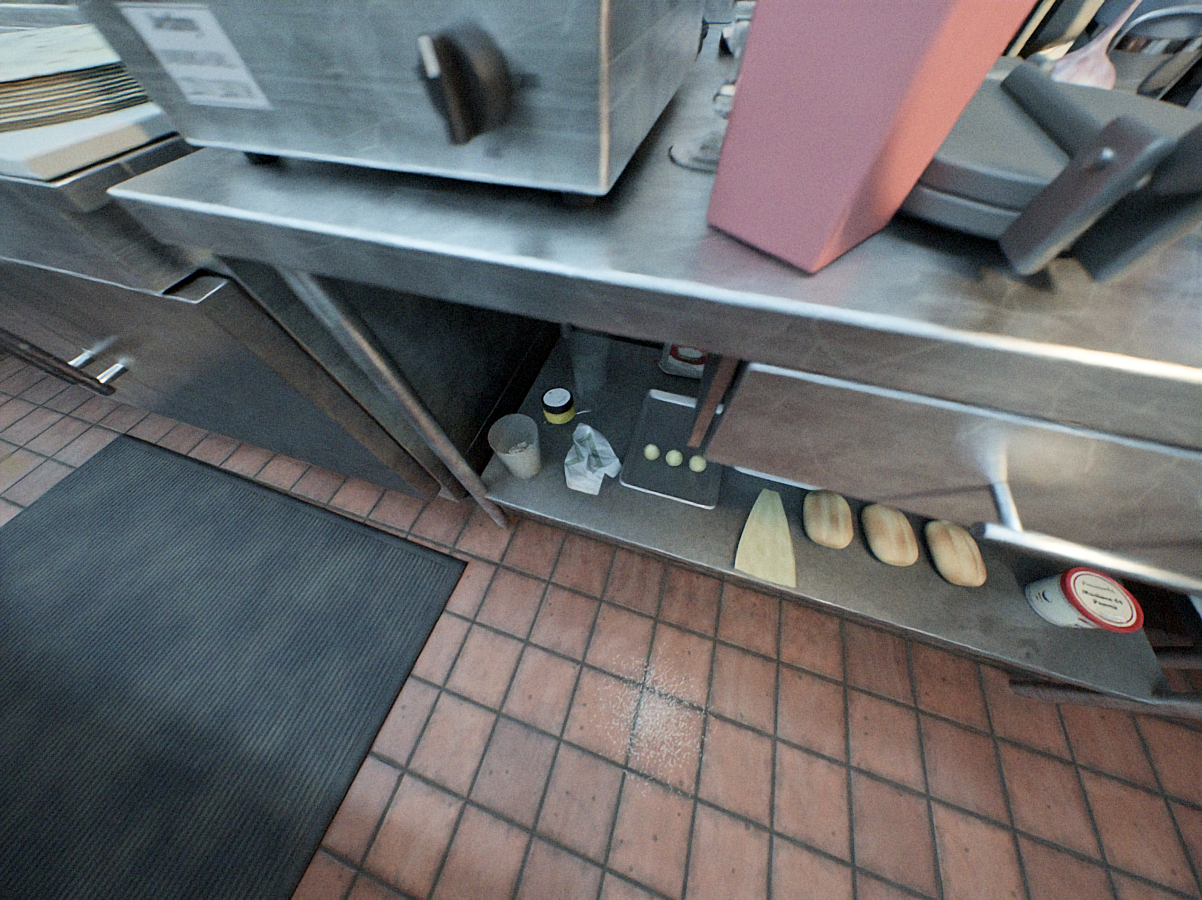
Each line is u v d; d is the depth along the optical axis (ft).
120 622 2.984
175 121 0.781
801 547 2.440
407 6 0.504
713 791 2.373
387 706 2.635
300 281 1.099
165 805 2.364
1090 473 0.641
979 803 2.318
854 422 0.715
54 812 2.356
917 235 0.640
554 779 2.420
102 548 3.337
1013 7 0.393
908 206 0.615
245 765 2.467
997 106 0.660
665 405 3.143
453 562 3.205
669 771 2.431
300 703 2.655
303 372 1.513
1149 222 0.456
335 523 3.430
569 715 2.611
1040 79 0.636
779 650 2.815
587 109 0.538
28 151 0.812
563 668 2.770
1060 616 2.082
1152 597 2.967
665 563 3.195
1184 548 0.722
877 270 0.583
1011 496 0.711
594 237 0.657
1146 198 0.466
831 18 0.398
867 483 0.868
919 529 2.493
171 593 3.104
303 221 0.716
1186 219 0.426
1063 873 2.147
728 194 0.603
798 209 0.531
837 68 0.416
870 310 0.527
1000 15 0.387
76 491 3.675
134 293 1.211
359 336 1.320
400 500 3.583
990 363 0.517
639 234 0.660
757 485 2.703
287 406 1.759
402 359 2.015
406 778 2.437
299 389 1.516
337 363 1.641
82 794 2.401
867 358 0.571
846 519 2.403
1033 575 2.313
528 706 2.643
